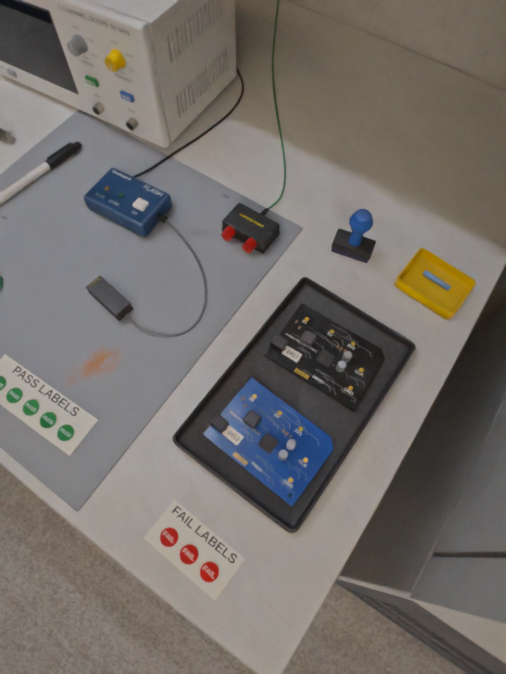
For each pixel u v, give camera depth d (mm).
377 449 424
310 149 580
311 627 1130
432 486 640
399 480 864
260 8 710
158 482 409
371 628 1129
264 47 668
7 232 520
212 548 386
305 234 524
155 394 442
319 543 390
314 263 508
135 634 1119
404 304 488
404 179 561
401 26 654
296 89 629
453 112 614
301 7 713
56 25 488
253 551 387
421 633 811
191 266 502
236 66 648
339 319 475
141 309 480
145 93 503
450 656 855
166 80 501
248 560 384
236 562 382
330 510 401
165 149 578
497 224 534
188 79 535
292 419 426
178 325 472
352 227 467
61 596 1151
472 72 646
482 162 576
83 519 395
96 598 1151
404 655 1104
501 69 620
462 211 542
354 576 745
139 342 464
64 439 420
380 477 413
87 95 562
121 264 503
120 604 1146
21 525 1221
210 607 368
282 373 450
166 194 516
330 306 481
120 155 571
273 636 360
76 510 397
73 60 521
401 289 491
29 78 598
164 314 478
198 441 421
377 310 484
